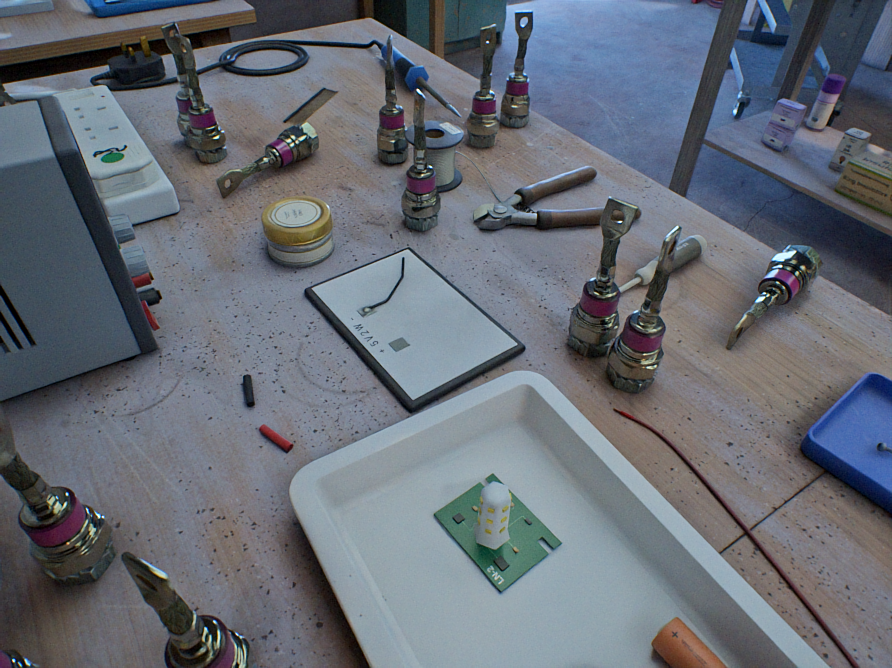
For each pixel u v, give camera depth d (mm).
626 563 334
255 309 482
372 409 412
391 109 621
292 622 312
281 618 313
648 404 418
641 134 2609
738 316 485
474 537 340
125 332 422
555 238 558
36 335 391
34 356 398
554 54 3271
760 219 2151
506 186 622
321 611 316
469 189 617
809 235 2084
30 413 405
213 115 625
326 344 455
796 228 2114
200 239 548
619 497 343
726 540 347
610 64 3180
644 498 331
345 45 895
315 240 509
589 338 436
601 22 3662
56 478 370
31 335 389
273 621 312
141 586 221
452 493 363
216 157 644
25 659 270
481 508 325
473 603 317
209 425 400
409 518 351
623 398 422
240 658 270
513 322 476
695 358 451
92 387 422
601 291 419
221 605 317
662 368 443
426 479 370
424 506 357
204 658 249
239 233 556
